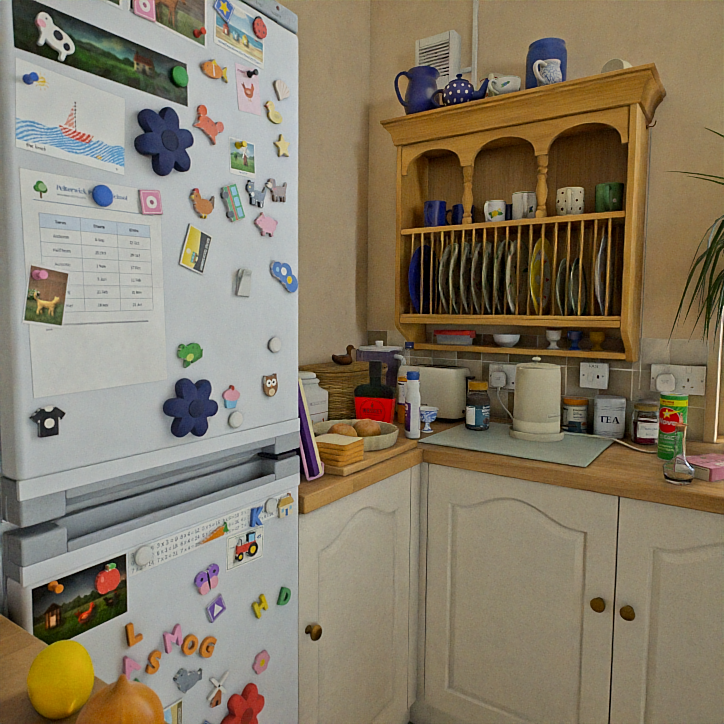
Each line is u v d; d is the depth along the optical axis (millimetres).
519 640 1535
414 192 2146
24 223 722
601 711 1424
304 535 1248
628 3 1815
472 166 1924
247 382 1056
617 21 1835
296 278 1144
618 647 1392
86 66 777
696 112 1728
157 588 915
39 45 725
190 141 903
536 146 1787
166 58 879
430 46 2137
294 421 1171
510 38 2032
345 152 2261
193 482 1012
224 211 990
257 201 1050
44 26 724
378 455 1485
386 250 2373
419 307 2075
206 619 1003
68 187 765
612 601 1394
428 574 1682
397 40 2287
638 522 1350
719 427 1871
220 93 969
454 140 1940
